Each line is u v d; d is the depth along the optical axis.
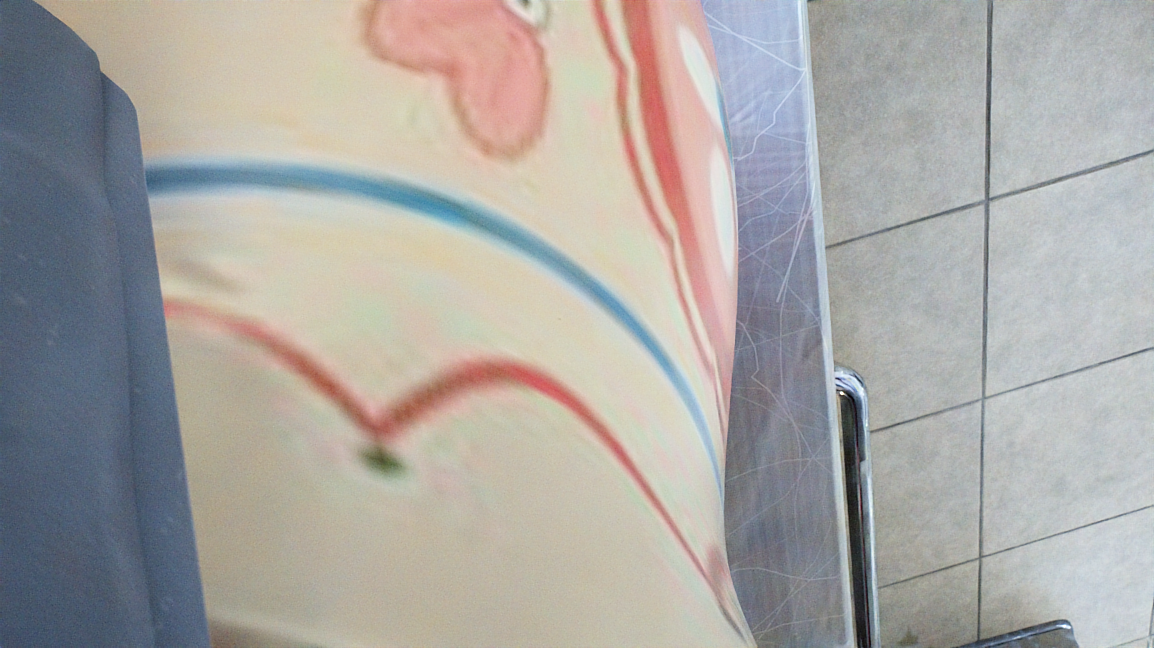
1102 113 1.532
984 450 1.826
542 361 0.120
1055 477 1.885
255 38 0.129
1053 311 1.698
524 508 0.099
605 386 0.126
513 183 0.133
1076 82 1.501
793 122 0.319
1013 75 1.480
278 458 0.089
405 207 0.123
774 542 0.404
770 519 0.398
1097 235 1.638
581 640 0.086
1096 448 1.866
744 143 0.320
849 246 1.578
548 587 0.091
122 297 0.053
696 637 0.099
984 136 1.521
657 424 0.132
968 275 1.637
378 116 0.128
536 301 0.126
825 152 1.494
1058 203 1.598
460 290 0.120
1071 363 1.759
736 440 0.376
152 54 0.126
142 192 0.067
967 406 1.770
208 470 0.085
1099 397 1.806
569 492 0.105
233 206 0.117
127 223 0.062
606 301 0.135
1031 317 1.697
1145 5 1.458
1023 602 2.041
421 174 0.126
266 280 0.111
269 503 0.084
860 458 0.542
